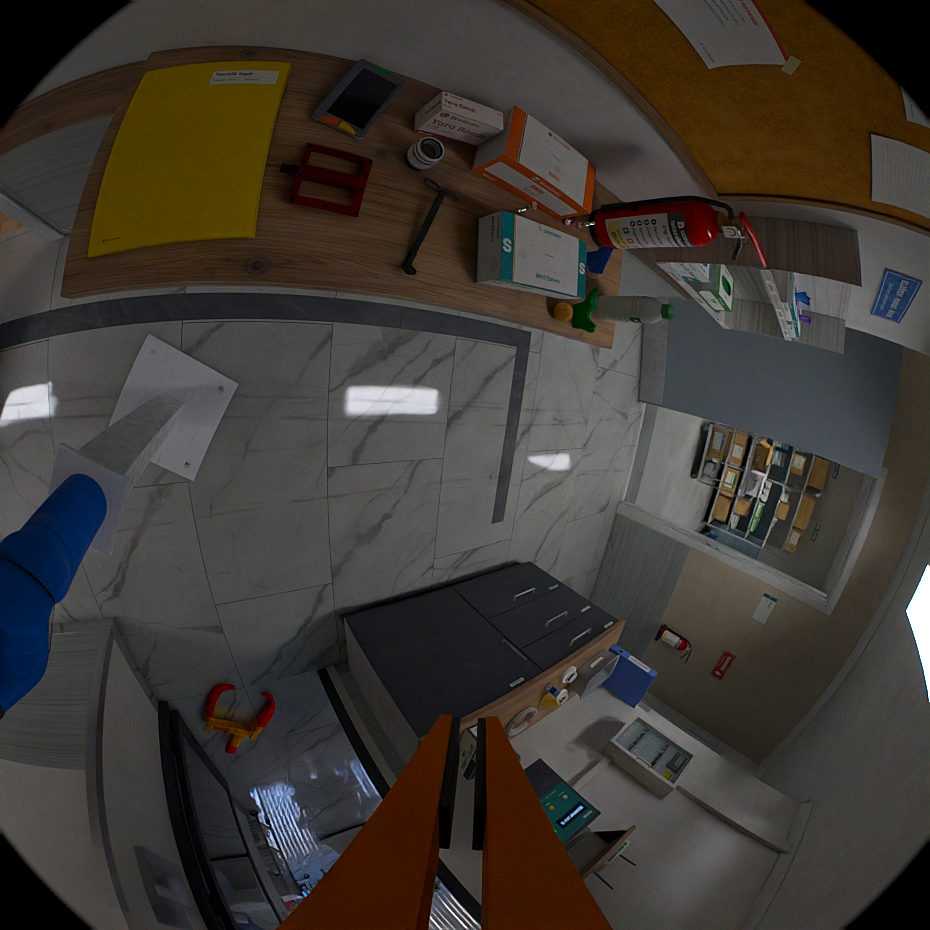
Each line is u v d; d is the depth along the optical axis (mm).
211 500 1196
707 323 2069
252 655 1486
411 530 1847
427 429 1707
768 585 2033
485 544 2226
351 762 2216
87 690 620
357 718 1508
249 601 1411
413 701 1230
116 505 358
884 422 1146
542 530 2546
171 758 934
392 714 1277
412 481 1753
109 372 799
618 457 2889
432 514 1896
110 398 829
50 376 625
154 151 189
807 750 1220
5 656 78
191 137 211
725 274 865
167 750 953
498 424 1964
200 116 200
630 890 658
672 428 3460
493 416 1924
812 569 4188
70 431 743
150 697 1096
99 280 228
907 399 1023
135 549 1023
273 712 1578
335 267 420
